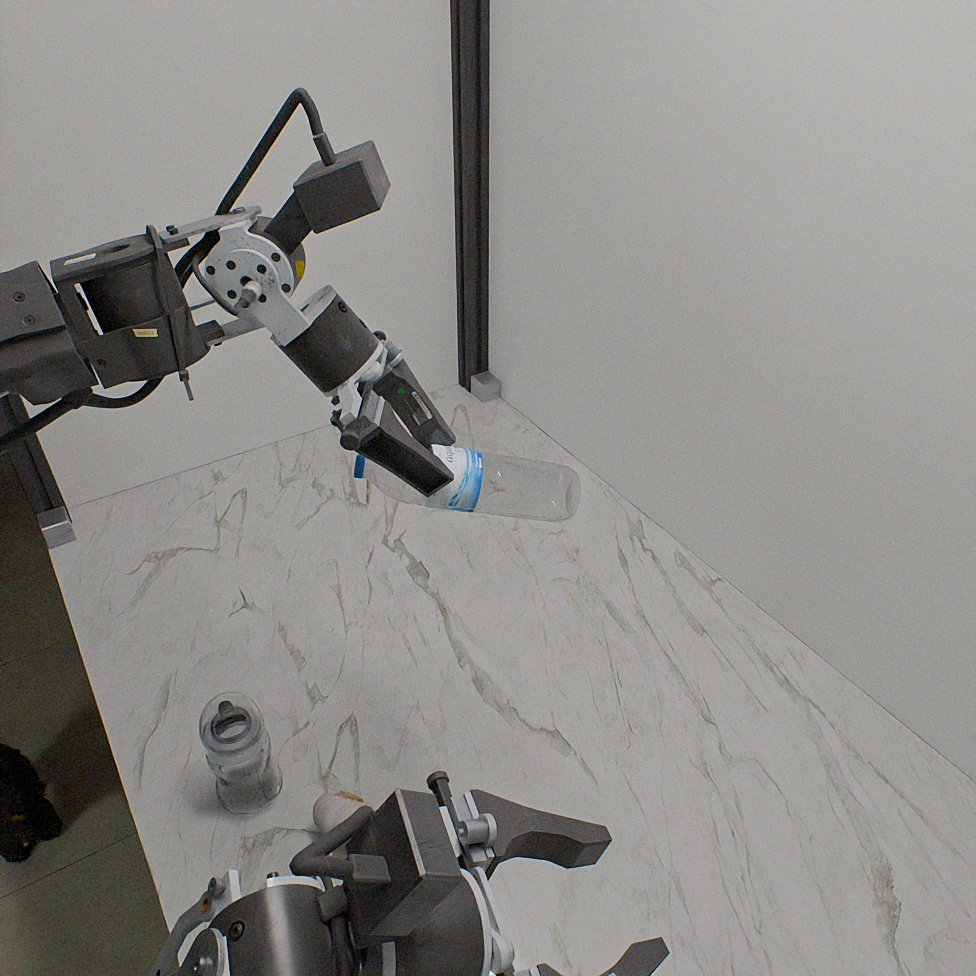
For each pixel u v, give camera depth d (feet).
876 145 2.301
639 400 3.605
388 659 3.167
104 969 4.617
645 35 2.879
